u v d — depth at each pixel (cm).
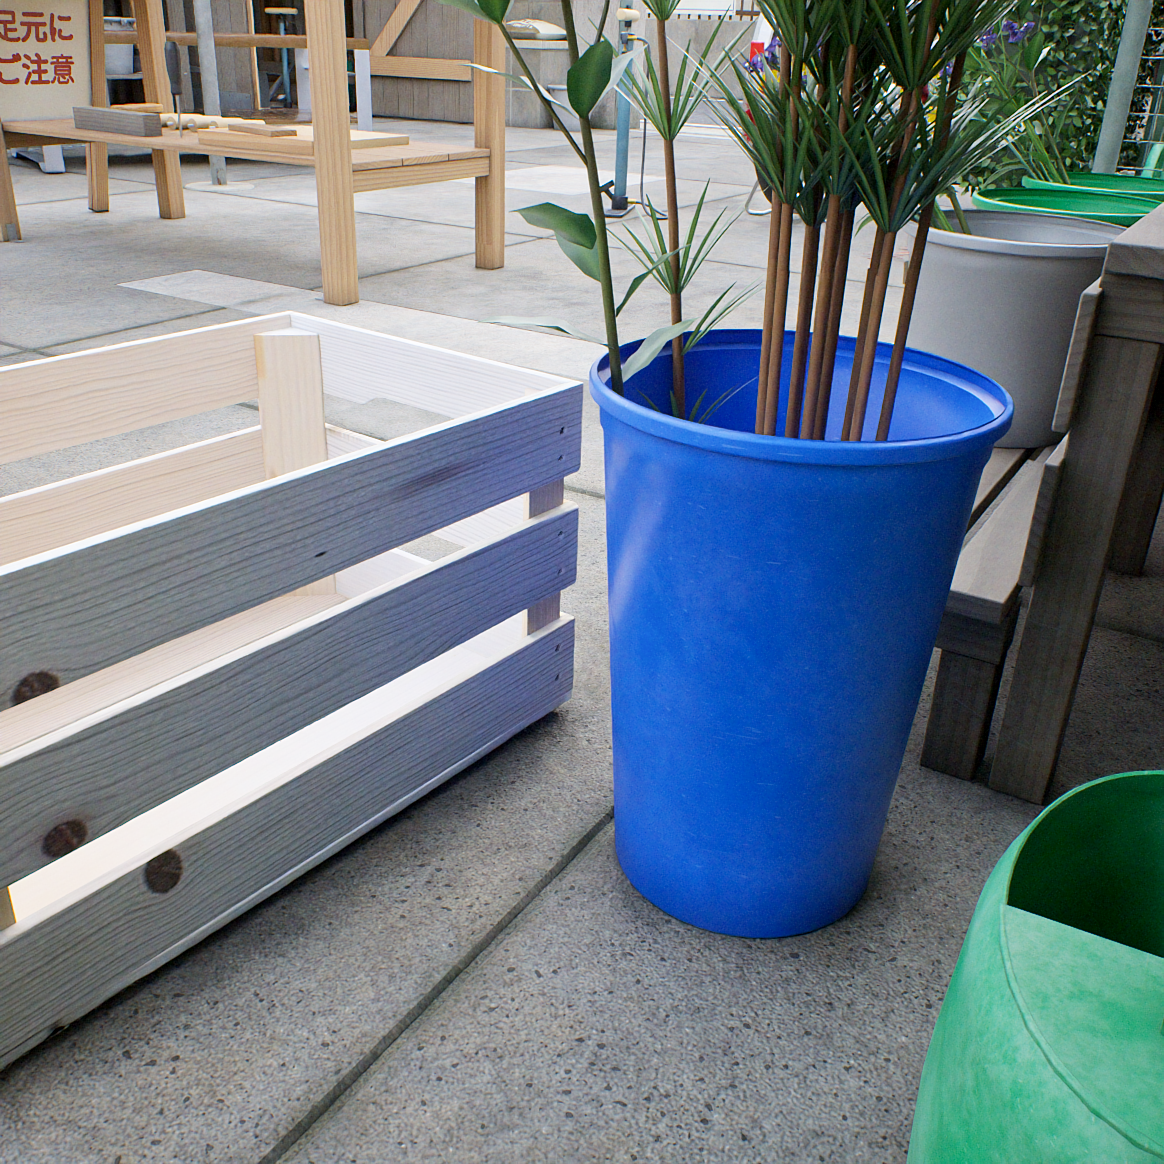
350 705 89.6
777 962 68.8
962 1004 43.1
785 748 63.0
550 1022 64.0
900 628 61.0
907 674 63.6
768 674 60.7
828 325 62.5
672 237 69.3
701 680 62.4
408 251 279.4
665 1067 61.5
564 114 623.3
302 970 66.9
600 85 57.5
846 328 220.6
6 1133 56.5
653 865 71.2
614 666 69.3
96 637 55.7
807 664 60.3
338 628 69.0
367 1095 59.3
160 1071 60.2
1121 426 71.7
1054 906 57.0
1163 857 55.6
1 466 138.9
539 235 307.6
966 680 83.3
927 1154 44.1
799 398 62.9
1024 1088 37.6
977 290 101.5
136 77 498.4
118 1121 57.4
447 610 76.9
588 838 79.1
